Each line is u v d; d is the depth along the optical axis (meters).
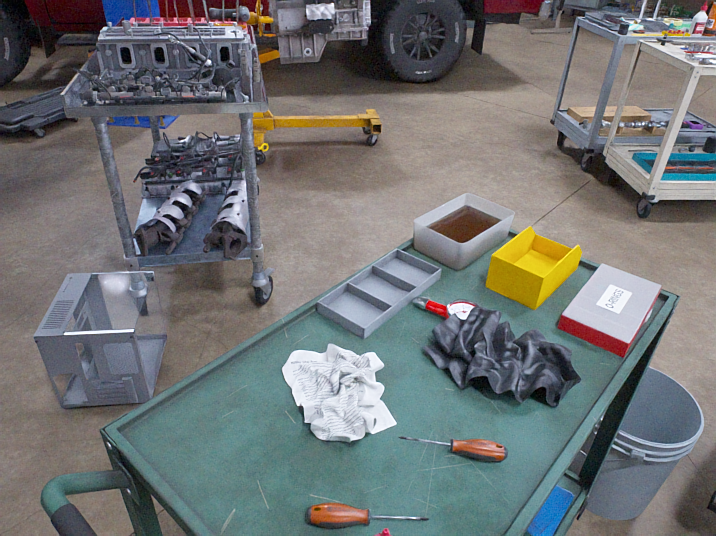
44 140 3.730
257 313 2.303
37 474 1.644
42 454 1.702
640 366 1.165
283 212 3.028
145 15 3.724
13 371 1.982
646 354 1.145
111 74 1.809
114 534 1.502
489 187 3.386
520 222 3.035
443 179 3.457
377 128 3.852
